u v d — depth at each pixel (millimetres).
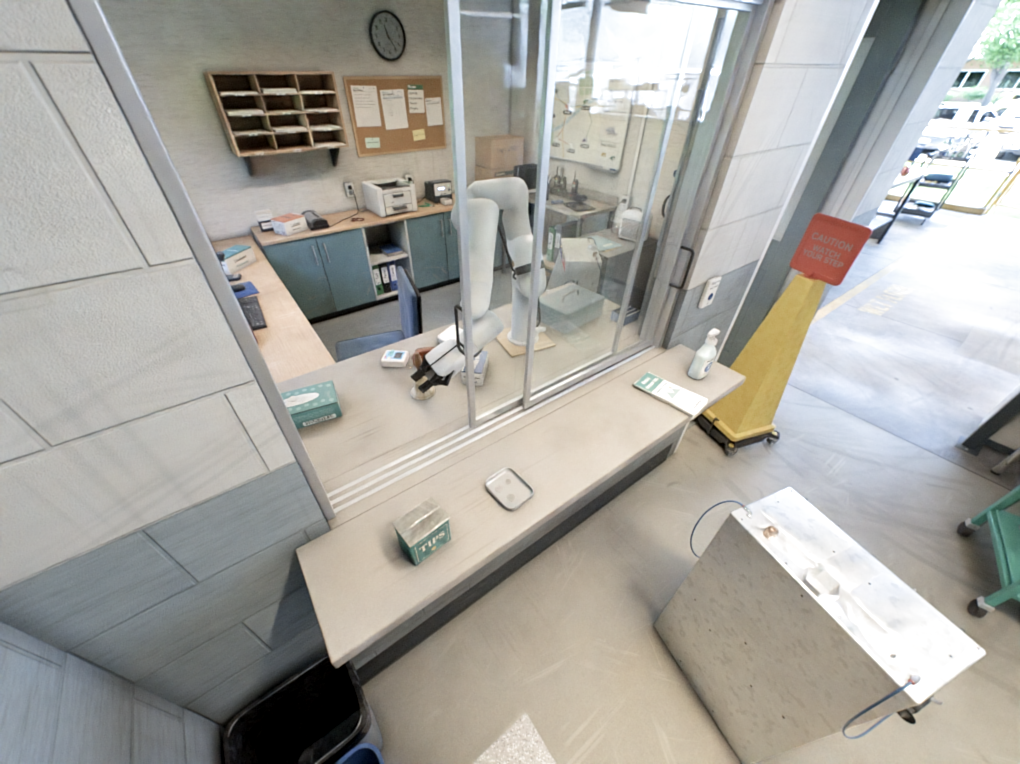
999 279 4223
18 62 346
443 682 1443
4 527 523
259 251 2926
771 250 2277
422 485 996
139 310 487
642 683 1438
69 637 661
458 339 1004
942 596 1672
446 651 1521
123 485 584
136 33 2364
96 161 403
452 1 574
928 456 2282
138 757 726
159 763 772
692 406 1205
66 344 464
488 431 1140
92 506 574
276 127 2872
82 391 496
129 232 445
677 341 1498
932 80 1640
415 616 1404
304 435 1136
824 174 1960
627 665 1482
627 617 1613
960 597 1669
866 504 2030
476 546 867
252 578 838
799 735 1025
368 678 1442
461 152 700
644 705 1388
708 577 1213
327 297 3425
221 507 702
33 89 358
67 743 602
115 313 475
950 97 32794
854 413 2573
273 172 3108
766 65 954
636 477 2113
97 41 380
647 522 1954
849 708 876
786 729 1061
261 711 1060
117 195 425
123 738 712
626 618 1610
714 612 1225
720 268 1388
